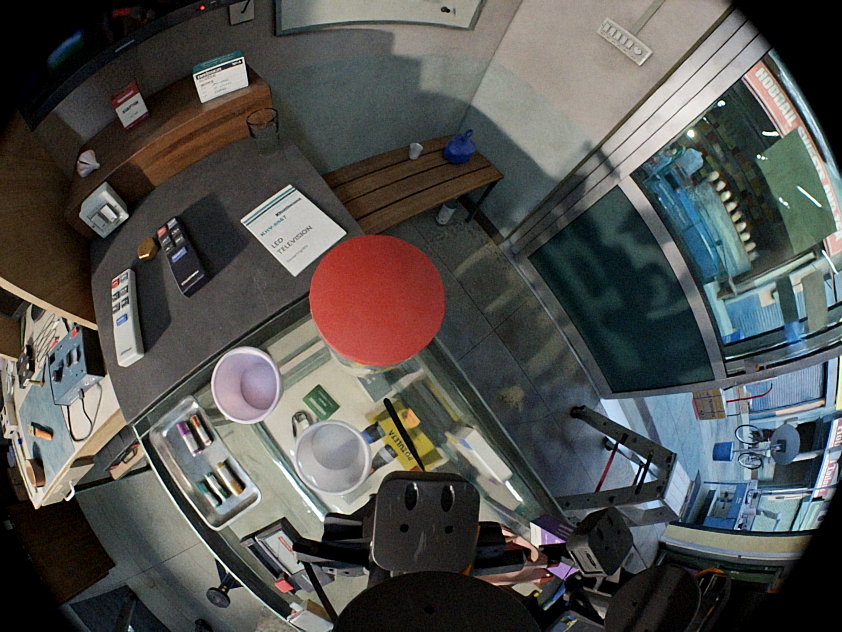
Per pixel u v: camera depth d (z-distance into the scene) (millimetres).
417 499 100
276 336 339
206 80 250
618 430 1054
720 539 719
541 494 361
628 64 425
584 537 124
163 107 266
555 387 1465
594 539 119
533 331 1525
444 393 386
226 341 307
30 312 221
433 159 1128
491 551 136
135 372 255
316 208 385
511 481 370
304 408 756
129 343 243
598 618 87
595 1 297
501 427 377
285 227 365
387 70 681
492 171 1205
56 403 204
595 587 109
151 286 291
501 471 294
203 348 296
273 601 222
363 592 56
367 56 584
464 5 473
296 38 402
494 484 1229
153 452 242
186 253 297
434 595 56
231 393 270
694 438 1816
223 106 299
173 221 301
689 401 1900
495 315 1486
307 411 755
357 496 718
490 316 1476
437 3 444
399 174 1051
